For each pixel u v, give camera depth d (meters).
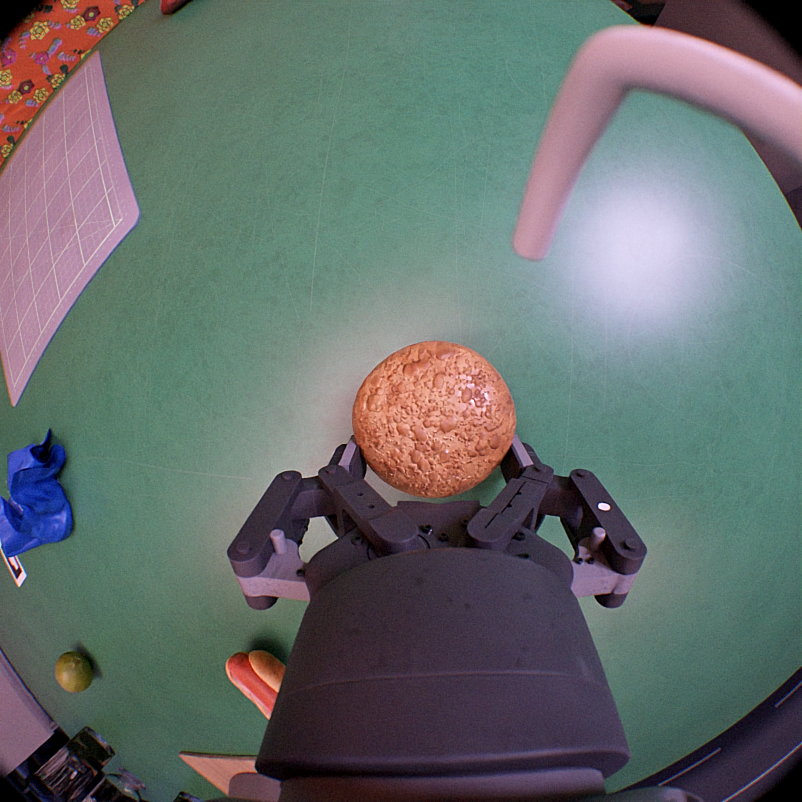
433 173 0.187
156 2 0.195
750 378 0.167
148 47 0.203
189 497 0.229
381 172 0.191
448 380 0.162
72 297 0.231
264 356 0.211
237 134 0.200
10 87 0.157
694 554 0.184
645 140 0.162
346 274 0.200
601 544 0.103
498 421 0.162
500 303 0.190
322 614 0.064
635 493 0.188
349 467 0.160
